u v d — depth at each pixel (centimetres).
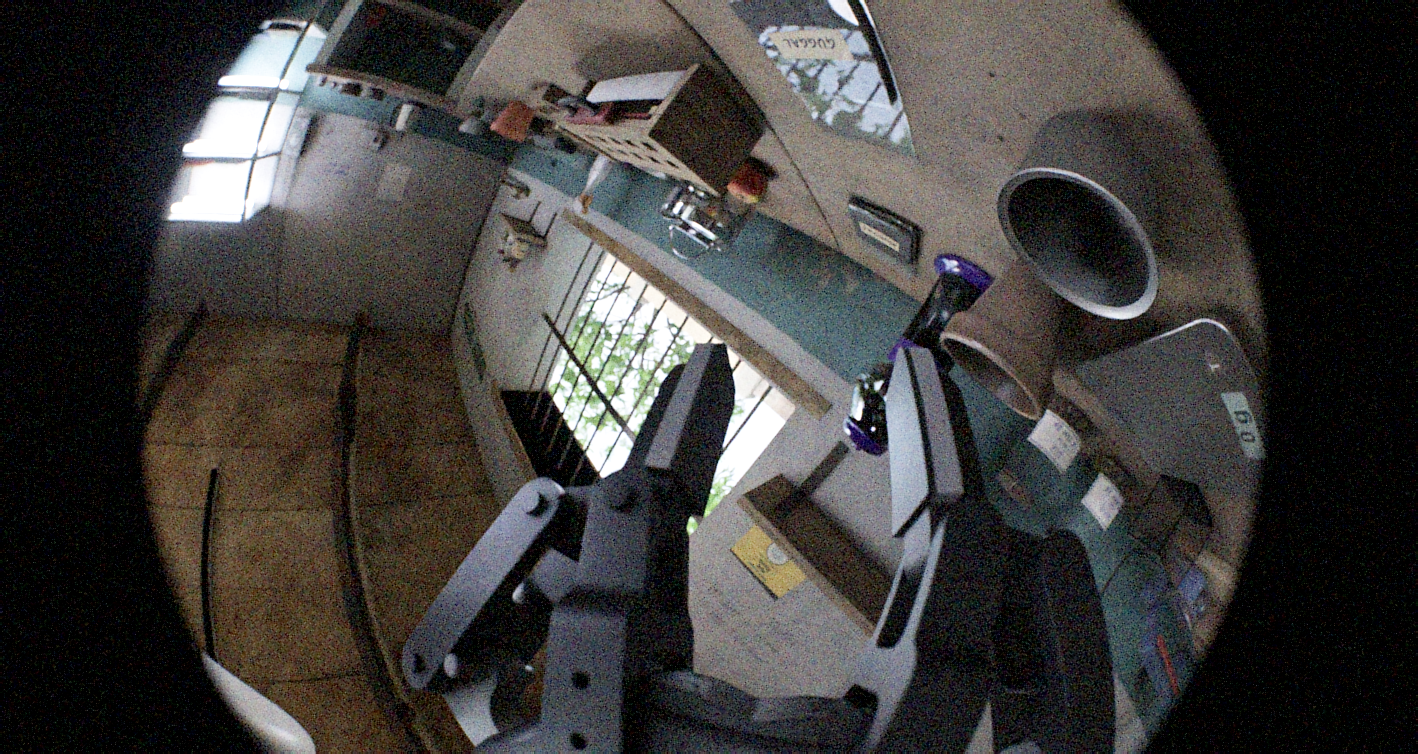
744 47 15.0
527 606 5.0
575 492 6.1
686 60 19.8
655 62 21.8
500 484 146.5
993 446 40.1
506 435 139.4
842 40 9.5
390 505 102.9
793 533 46.6
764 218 66.1
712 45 16.1
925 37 6.5
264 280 68.0
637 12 13.8
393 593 74.7
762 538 51.5
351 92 47.3
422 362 187.7
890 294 51.4
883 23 7.2
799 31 10.4
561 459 128.7
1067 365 19.9
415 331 204.4
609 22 15.9
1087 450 26.0
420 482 124.9
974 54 5.4
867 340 54.1
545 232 124.1
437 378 188.3
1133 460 13.7
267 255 62.9
